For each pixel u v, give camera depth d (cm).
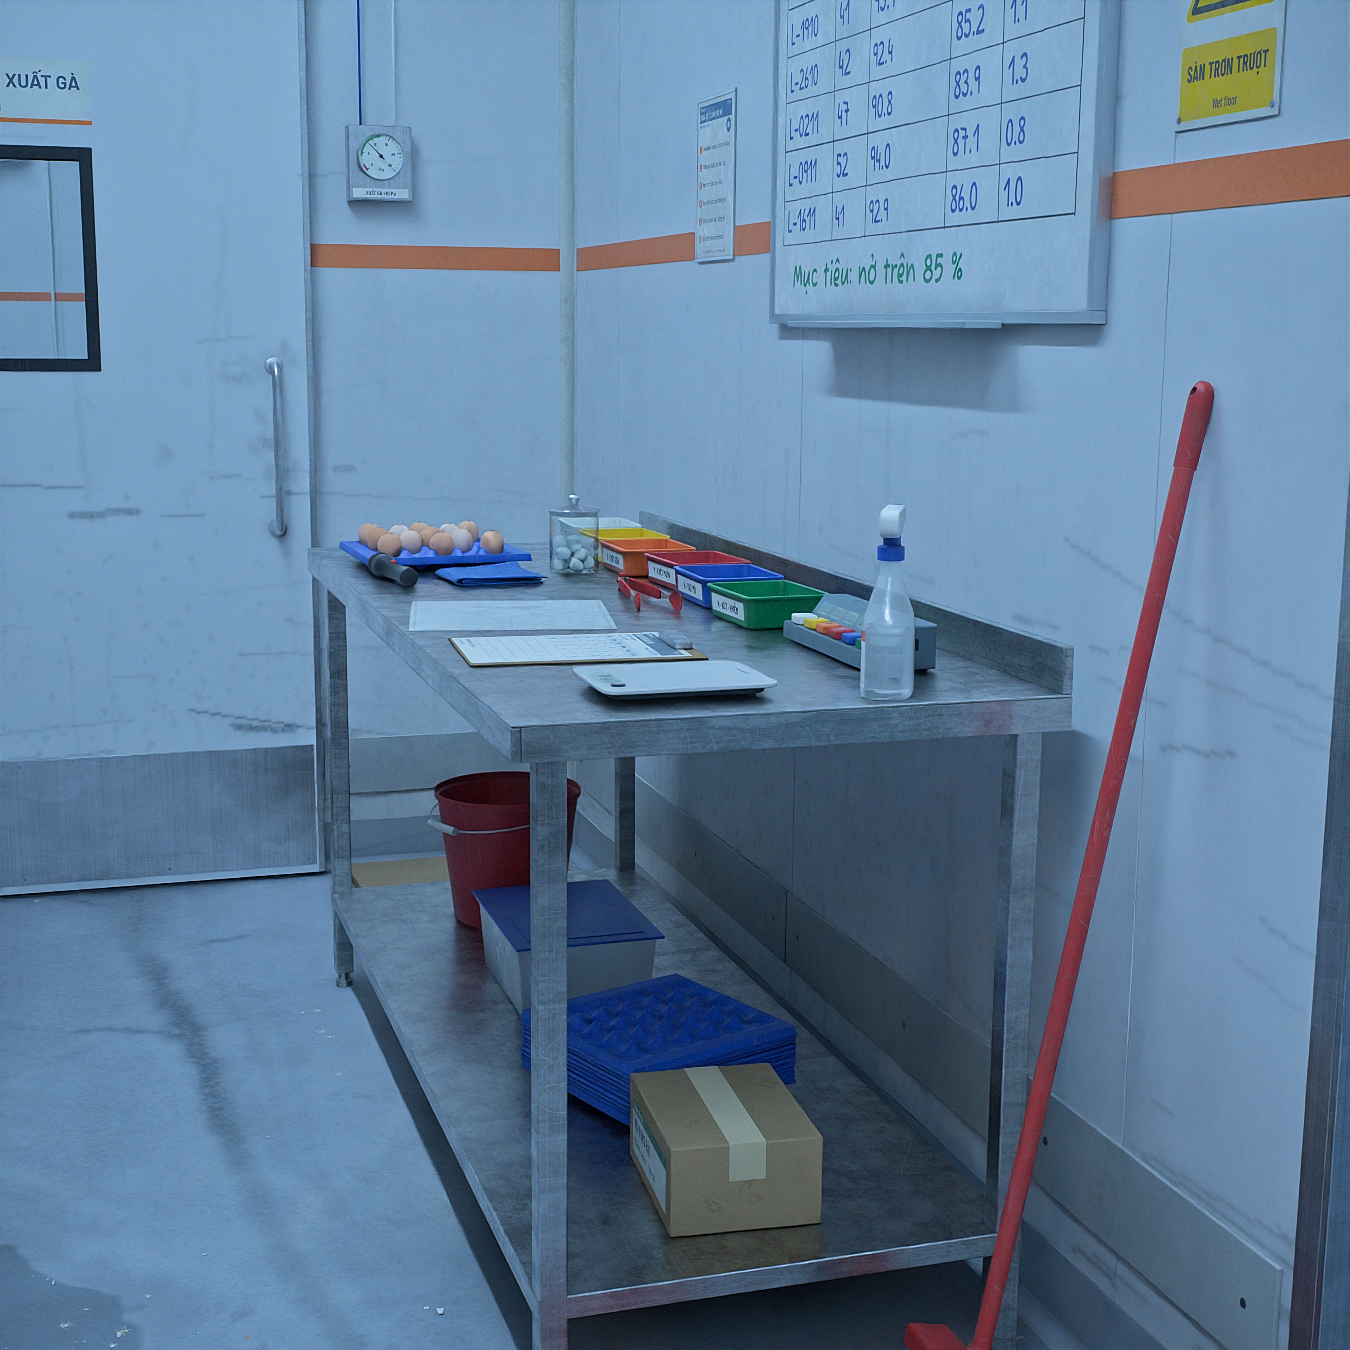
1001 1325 249.6
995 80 258.7
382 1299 269.5
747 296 358.7
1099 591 242.1
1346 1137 201.4
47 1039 366.3
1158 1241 234.4
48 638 447.5
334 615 382.6
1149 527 230.3
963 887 283.0
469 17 458.1
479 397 474.4
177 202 439.6
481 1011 325.8
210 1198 300.2
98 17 428.0
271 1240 286.6
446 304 468.0
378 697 479.6
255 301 448.5
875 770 311.9
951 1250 245.4
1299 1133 207.3
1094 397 241.1
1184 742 225.2
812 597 284.4
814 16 317.6
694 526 394.8
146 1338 258.6
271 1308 266.8
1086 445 243.5
